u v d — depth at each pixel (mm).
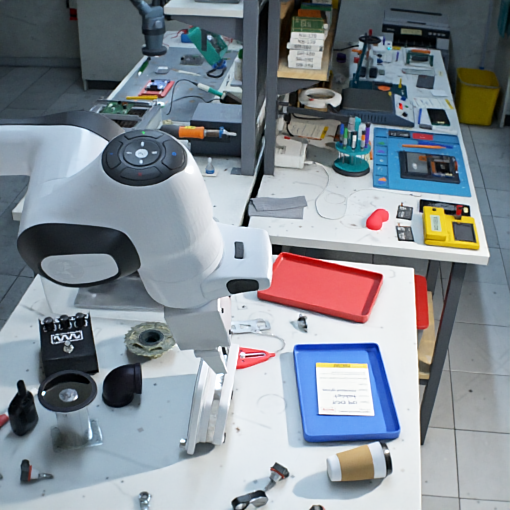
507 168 4068
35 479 1237
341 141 2241
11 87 5015
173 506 1203
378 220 1987
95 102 2484
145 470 1267
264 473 1268
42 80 5123
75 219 623
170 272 677
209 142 2320
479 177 3961
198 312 747
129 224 622
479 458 2301
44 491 1216
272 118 2137
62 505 1193
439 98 2833
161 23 2659
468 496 2172
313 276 1766
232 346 1378
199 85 2489
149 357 1508
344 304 1676
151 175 595
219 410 1251
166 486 1238
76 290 1706
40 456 1283
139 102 2463
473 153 4216
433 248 1921
